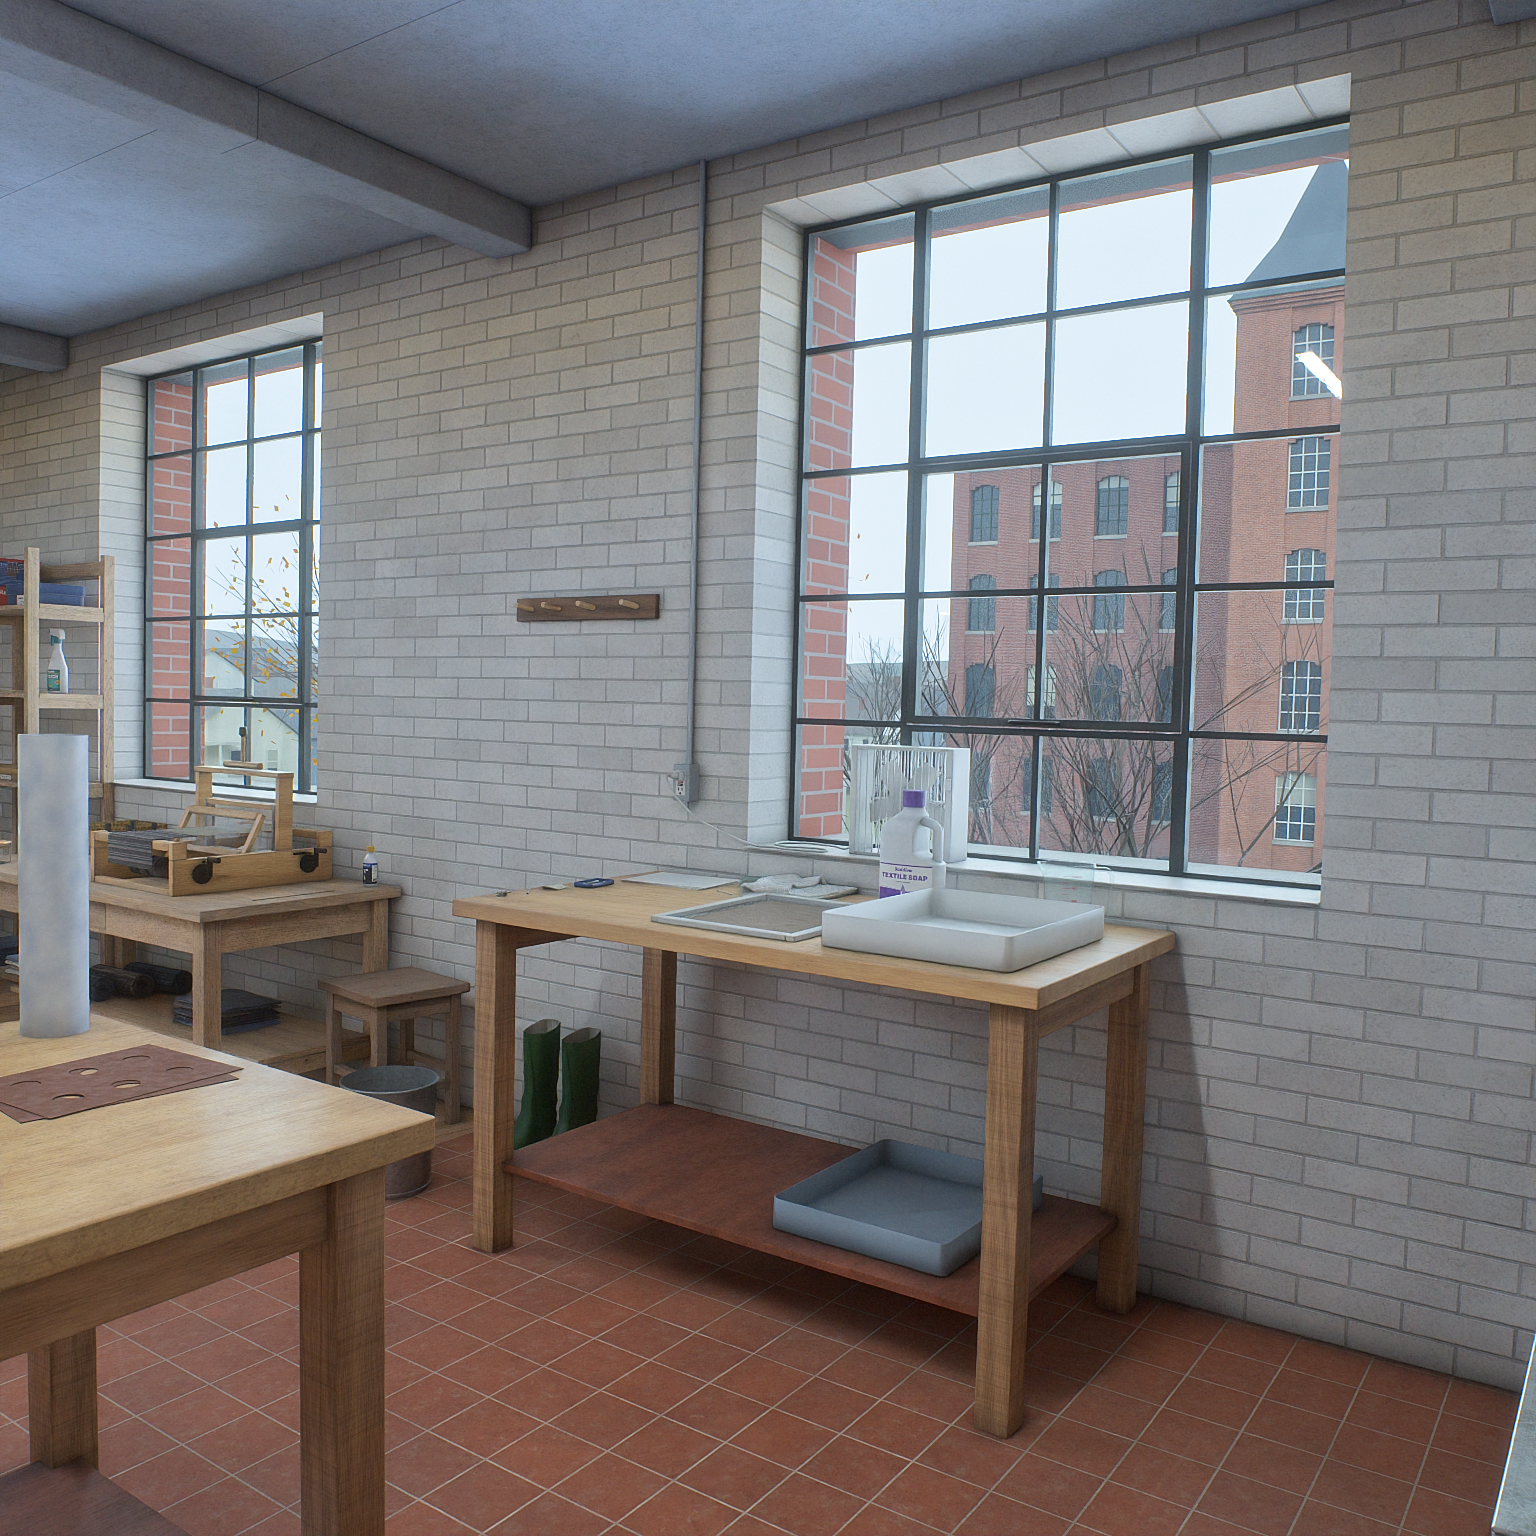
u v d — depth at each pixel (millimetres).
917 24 2890
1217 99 2873
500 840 4203
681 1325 2841
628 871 3901
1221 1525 2163
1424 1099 2692
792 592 3777
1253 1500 2234
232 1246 1377
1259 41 2818
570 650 4010
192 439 5476
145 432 5678
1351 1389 2615
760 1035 3645
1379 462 2710
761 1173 3169
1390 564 2704
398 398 4428
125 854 4243
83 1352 1896
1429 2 2625
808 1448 2374
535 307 4058
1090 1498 2235
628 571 3871
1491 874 2612
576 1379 2599
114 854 4282
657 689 3820
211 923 3912
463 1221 3376
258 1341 2709
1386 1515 2193
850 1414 2494
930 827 3184
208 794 4699
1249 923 2886
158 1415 2412
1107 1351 2763
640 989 3887
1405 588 2689
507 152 3634
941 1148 3334
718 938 2736
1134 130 3033
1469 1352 2652
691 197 3705
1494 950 2612
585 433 3953
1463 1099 2650
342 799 4649
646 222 3800
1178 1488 2268
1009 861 3424
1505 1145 2608
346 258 4553
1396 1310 2730
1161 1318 2920
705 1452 2353
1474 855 2629
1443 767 2657
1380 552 2714
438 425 4319
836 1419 2475
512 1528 2116
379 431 4488
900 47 2995
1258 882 3070
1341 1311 2793
